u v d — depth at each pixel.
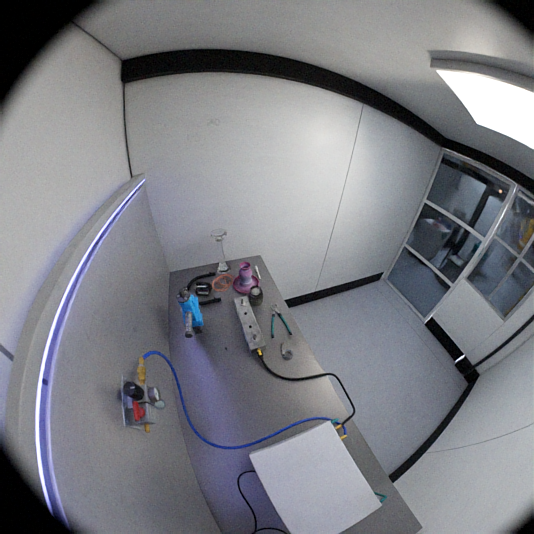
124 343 0.401
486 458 0.364
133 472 0.170
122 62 0.271
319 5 0.170
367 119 1.062
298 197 1.324
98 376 0.237
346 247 1.953
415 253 2.273
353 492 0.335
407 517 0.275
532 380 0.507
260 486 0.429
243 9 0.186
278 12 0.215
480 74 0.177
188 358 0.790
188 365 0.764
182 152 0.796
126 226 0.546
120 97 0.401
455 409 1.266
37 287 0.157
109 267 0.401
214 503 0.335
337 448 0.460
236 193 1.110
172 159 0.794
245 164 1.008
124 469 0.153
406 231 2.299
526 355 0.791
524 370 0.681
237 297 1.128
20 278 0.109
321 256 1.875
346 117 1.010
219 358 0.825
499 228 1.181
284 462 0.415
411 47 0.264
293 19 0.254
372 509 0.276
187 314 0.746
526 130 0.242
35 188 0.129
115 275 0.433
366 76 0.667
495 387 0.928
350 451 0.563
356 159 1.281
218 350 0.855
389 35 0.243
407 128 1.212
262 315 1.056
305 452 0.446
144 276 0.693
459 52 0.162
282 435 0.605
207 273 1.245
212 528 0.223
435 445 0.924
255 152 0.982
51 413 0.075
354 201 1.571
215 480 0.414
